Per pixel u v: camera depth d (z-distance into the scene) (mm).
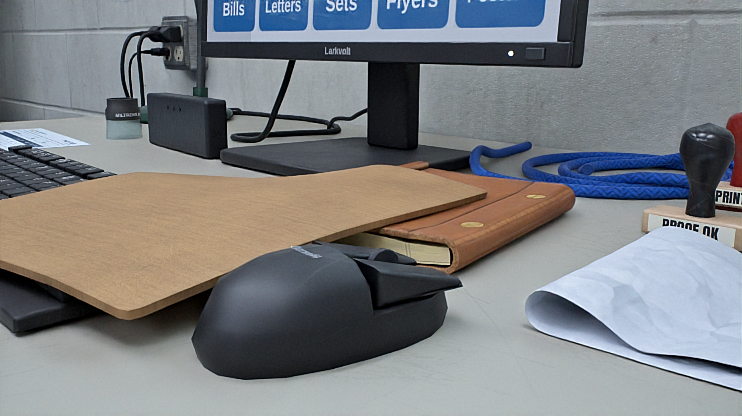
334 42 699
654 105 787
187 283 300
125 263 320
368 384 260
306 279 271
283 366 262
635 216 521
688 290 327
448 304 341
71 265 319
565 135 872
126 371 269
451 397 251
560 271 392
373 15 660
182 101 790
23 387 256
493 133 948
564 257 418
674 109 772
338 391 254
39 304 310
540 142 898
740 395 253
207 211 402
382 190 456
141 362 277
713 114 744
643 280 323
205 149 762
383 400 248
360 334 275
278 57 764
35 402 245
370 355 280
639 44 790
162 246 342
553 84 874
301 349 263
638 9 785
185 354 284
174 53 1416
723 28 725
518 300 347
